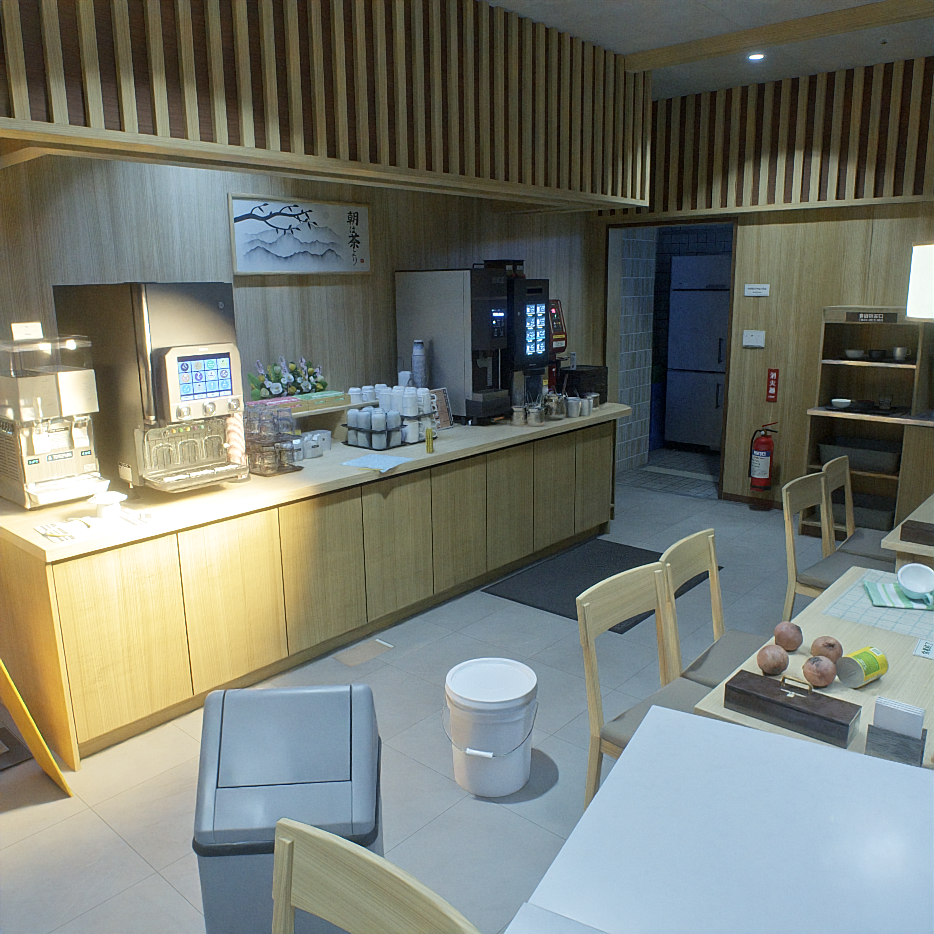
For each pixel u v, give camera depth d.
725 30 4.262
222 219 4.029
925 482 4.728
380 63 3.366
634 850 1.135
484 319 4.541
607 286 6.532
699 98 5.723
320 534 3.497
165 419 2.945
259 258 4.206
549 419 4.893
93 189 3.533
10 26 2.311
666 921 1.005
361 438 4.140
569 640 3.801
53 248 3.442
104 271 3.622
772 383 5.782
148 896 2.215
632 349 6.966
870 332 5.267
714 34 4.333
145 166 3.694
